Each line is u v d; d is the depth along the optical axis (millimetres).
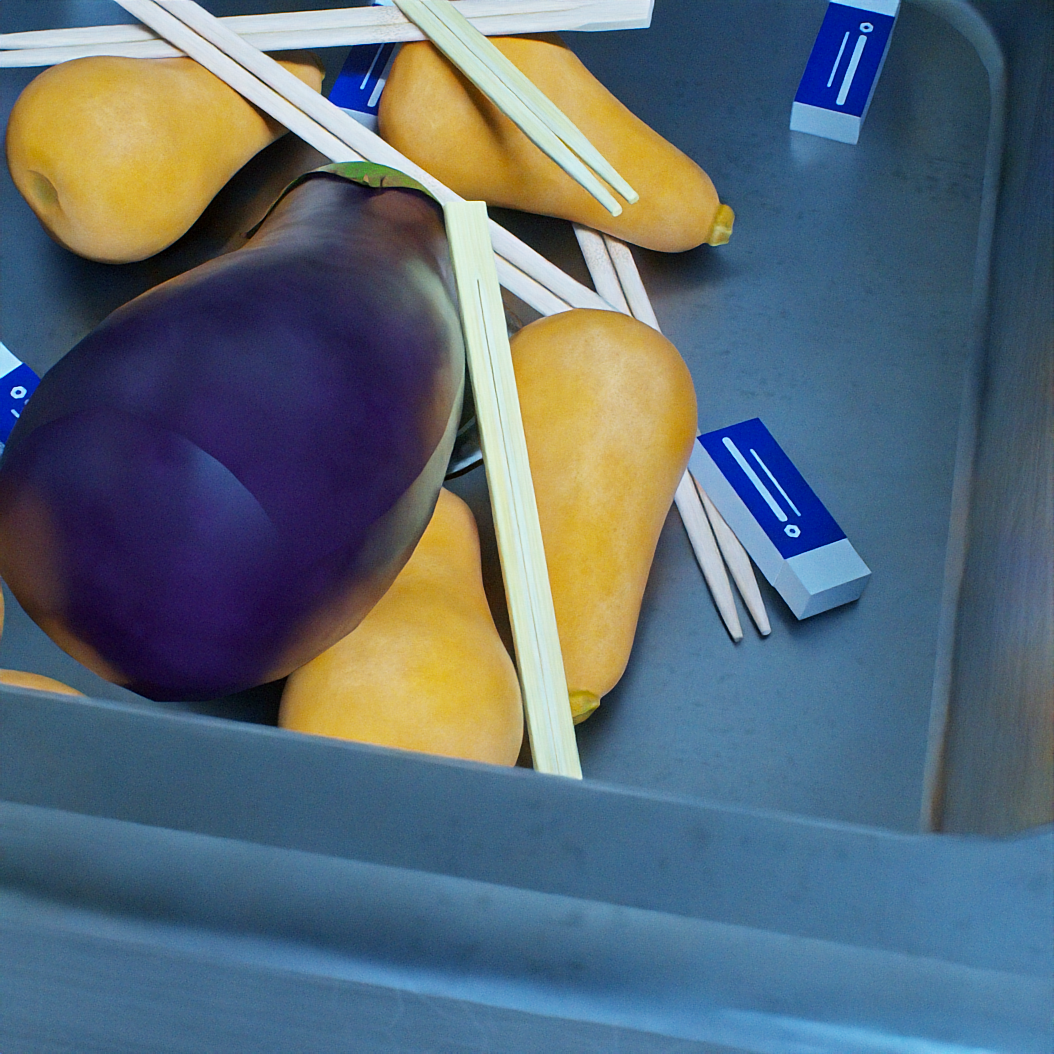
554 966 353
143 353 593
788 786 688
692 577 727
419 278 672
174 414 581
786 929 358
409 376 630
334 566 598
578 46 852
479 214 705
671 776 689
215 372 588
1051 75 736
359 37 769
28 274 792
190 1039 389
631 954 354
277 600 589
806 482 731
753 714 701
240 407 585
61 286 789
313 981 359
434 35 752
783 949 355
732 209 810
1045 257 676
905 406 764
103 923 358
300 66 809
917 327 782
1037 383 648
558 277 765
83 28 805
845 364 773
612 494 687
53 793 370
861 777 690
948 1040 347
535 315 784
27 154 754
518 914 357
